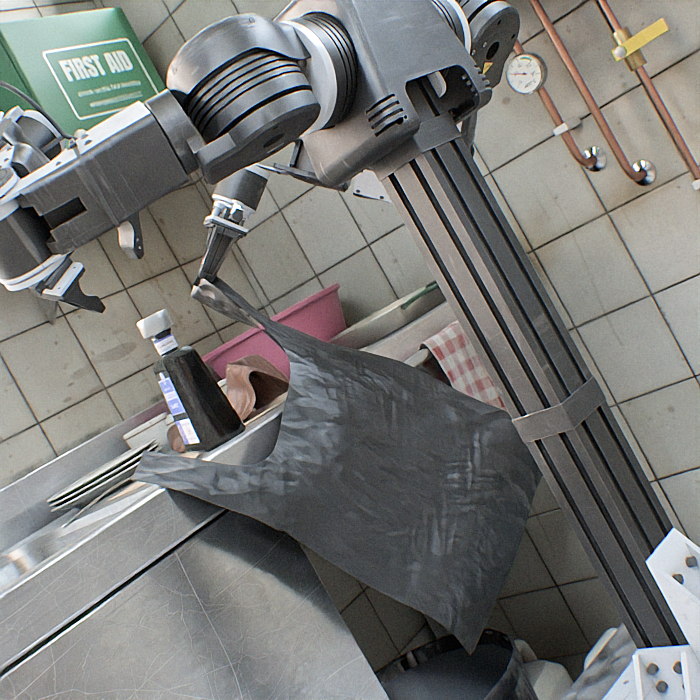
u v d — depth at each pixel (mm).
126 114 769
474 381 1289
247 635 981
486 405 1219
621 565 883
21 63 1648
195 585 961
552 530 1807
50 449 1586
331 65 791
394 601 1989
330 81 791
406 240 1770
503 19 945
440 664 1477
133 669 883
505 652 1376
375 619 1936
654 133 1441
